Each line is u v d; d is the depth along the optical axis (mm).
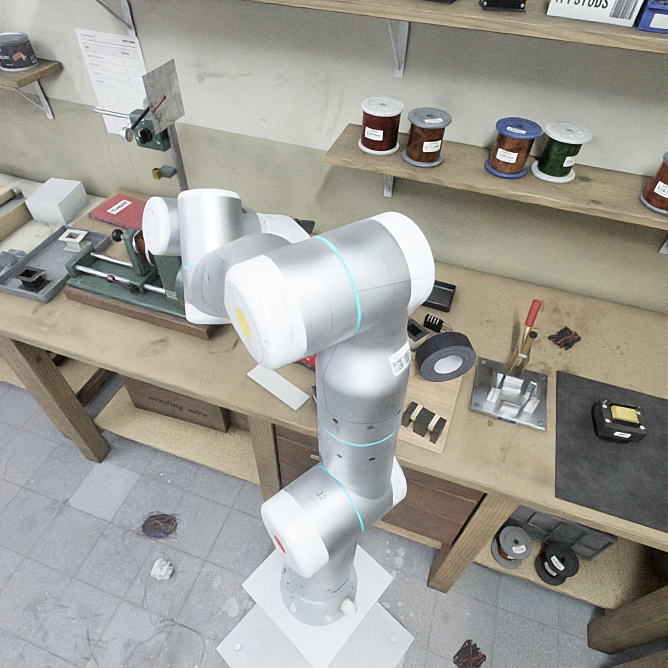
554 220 1241
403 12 822
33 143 1679
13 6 1327
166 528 1703
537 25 772
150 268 1217
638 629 1274
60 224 1626
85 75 1408
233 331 1225
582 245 1264
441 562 1422
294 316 369
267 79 1231
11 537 1671
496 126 1019
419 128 1030
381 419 501
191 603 1546
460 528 1203
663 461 1003
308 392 1100
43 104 1529
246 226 851
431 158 1075
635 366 1185
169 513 1746
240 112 1324
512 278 1410
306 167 1377
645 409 1094
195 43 1228
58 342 1181
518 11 820
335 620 900
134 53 1301
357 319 403
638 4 753
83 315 1248
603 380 1151
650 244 1201
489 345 1219
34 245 1542
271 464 1316
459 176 1059
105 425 1800
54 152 1676
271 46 1169
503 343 1226
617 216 984
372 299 400
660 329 1279
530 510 1439
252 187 1494
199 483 1829
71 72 1417
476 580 1621
